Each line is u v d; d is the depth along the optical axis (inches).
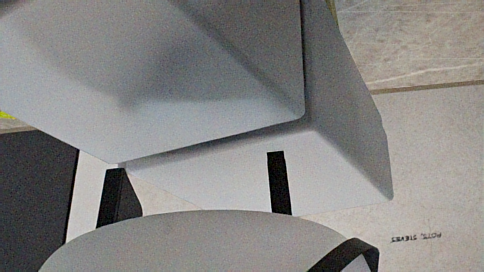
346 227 49.45
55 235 55.50
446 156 50.31
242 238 3.90
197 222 4.03
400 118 53.19
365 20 9.95
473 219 47.05
